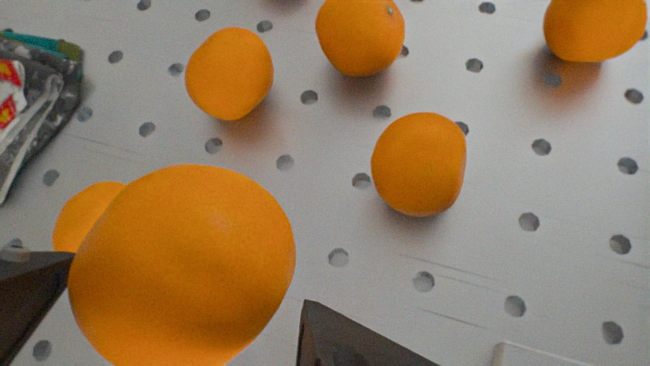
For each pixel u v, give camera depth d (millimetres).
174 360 114
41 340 299
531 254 289
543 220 296
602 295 277
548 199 301
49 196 336
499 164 313
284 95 348
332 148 329
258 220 122
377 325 283
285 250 128
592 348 267
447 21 359
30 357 295
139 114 354
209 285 111
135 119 353
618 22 283
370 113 336
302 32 368
